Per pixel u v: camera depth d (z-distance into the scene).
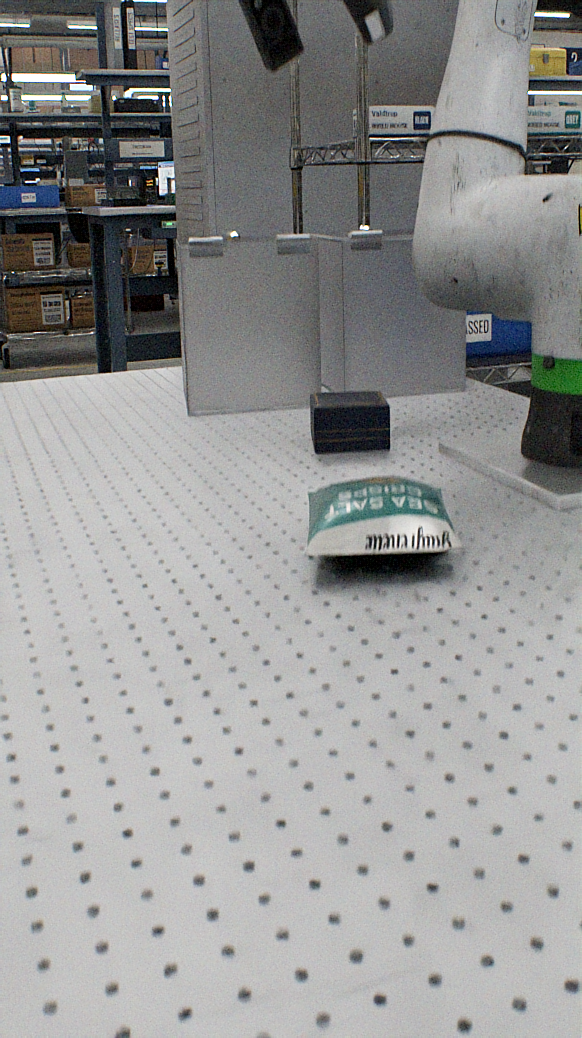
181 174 3.381
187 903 0.466
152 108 9.471
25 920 0.458
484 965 0.429
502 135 1.183
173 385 1.709
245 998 0.416
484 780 0.555
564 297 1.076
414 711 0.630
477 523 0.974
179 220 3.471
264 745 0.596
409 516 0.859
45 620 0.780
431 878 0.478
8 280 9.416
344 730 0.610
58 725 0.625
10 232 8.720
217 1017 0.401
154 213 5.263
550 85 6.412
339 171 3.197
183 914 0.459
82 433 1.385
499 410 1.453
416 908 0.458
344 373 1.531
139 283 9.857
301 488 1.103
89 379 1.786
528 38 1.212
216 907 0.462
